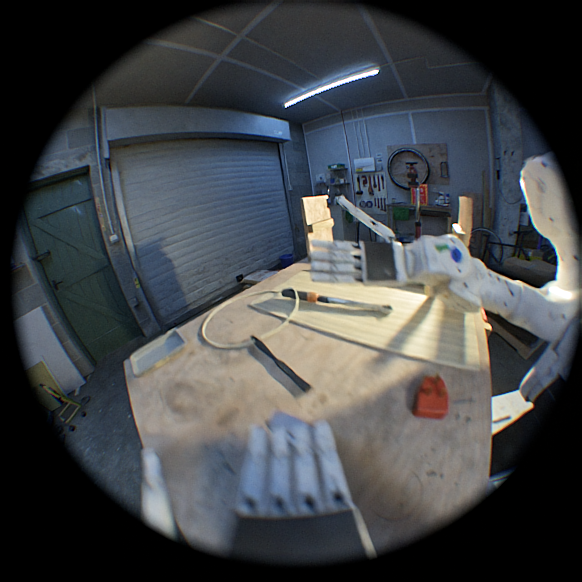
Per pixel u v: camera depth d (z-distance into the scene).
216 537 0.075
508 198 1.312
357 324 0.410
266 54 0.963
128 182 1.281
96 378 1.092
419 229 1.431
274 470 0.098
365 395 0.251
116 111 0.778
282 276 0.737
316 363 0.333
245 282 2.491
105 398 0.910
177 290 1.949
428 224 2.525
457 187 1.960
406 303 0.444
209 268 2.249
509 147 1.028
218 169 2.072
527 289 0.190
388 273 0.302
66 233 0.964
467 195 1.887
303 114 2.571
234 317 0.515
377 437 0.183
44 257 0.786
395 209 2.374
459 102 1.293
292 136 2.931
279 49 0.915
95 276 1.301
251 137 2.135
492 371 0.771
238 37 0.686
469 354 0.247
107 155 0.905
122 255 1.428
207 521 0.090
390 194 2.737
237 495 0.126
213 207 2.147
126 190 1.290
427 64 0.892
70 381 0.862
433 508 0.077
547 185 0.122
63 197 0.846
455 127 1.539
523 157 1.059
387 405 0.224
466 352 0.254
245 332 0.447
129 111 0.868
